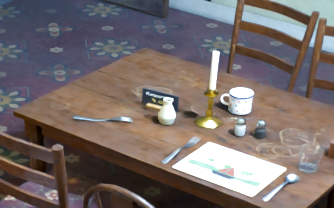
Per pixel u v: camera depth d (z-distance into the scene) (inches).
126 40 203.58
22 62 191.09
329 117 121.38
